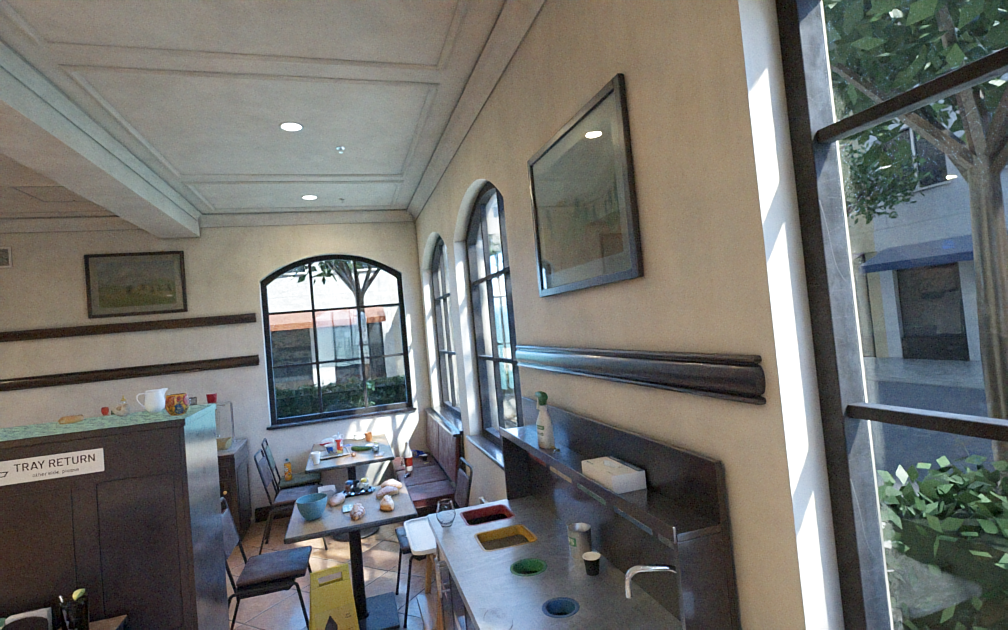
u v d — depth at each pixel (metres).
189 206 4.997
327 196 5.172
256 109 3.128
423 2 2.254
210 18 2.230
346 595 2.821
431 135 3.804
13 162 3.595
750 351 1.199
